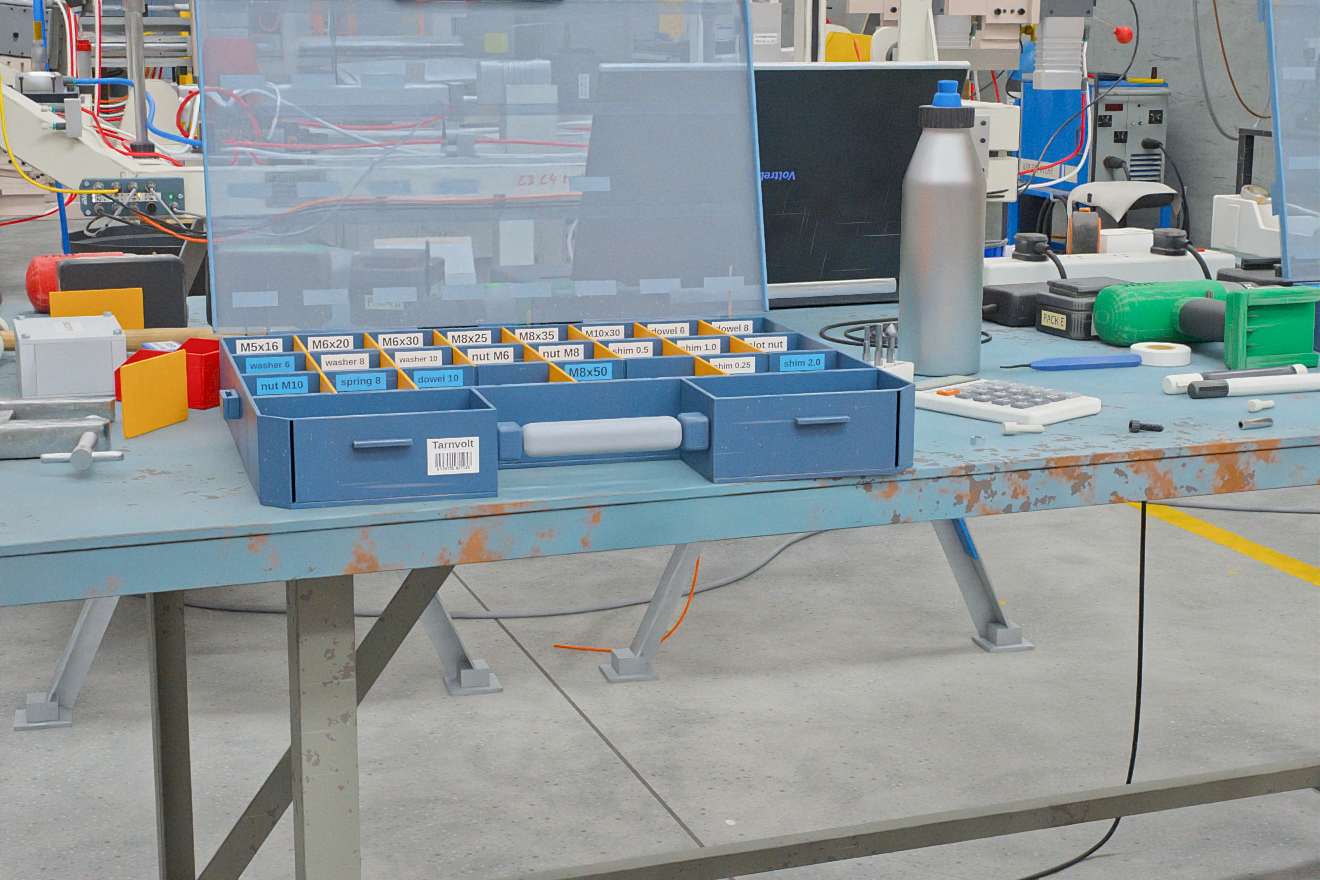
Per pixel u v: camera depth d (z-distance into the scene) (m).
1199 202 7.961
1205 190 7.918
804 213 2.180
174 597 2.282
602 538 1.408
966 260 1.824
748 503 1.442
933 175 1.810
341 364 1.602
